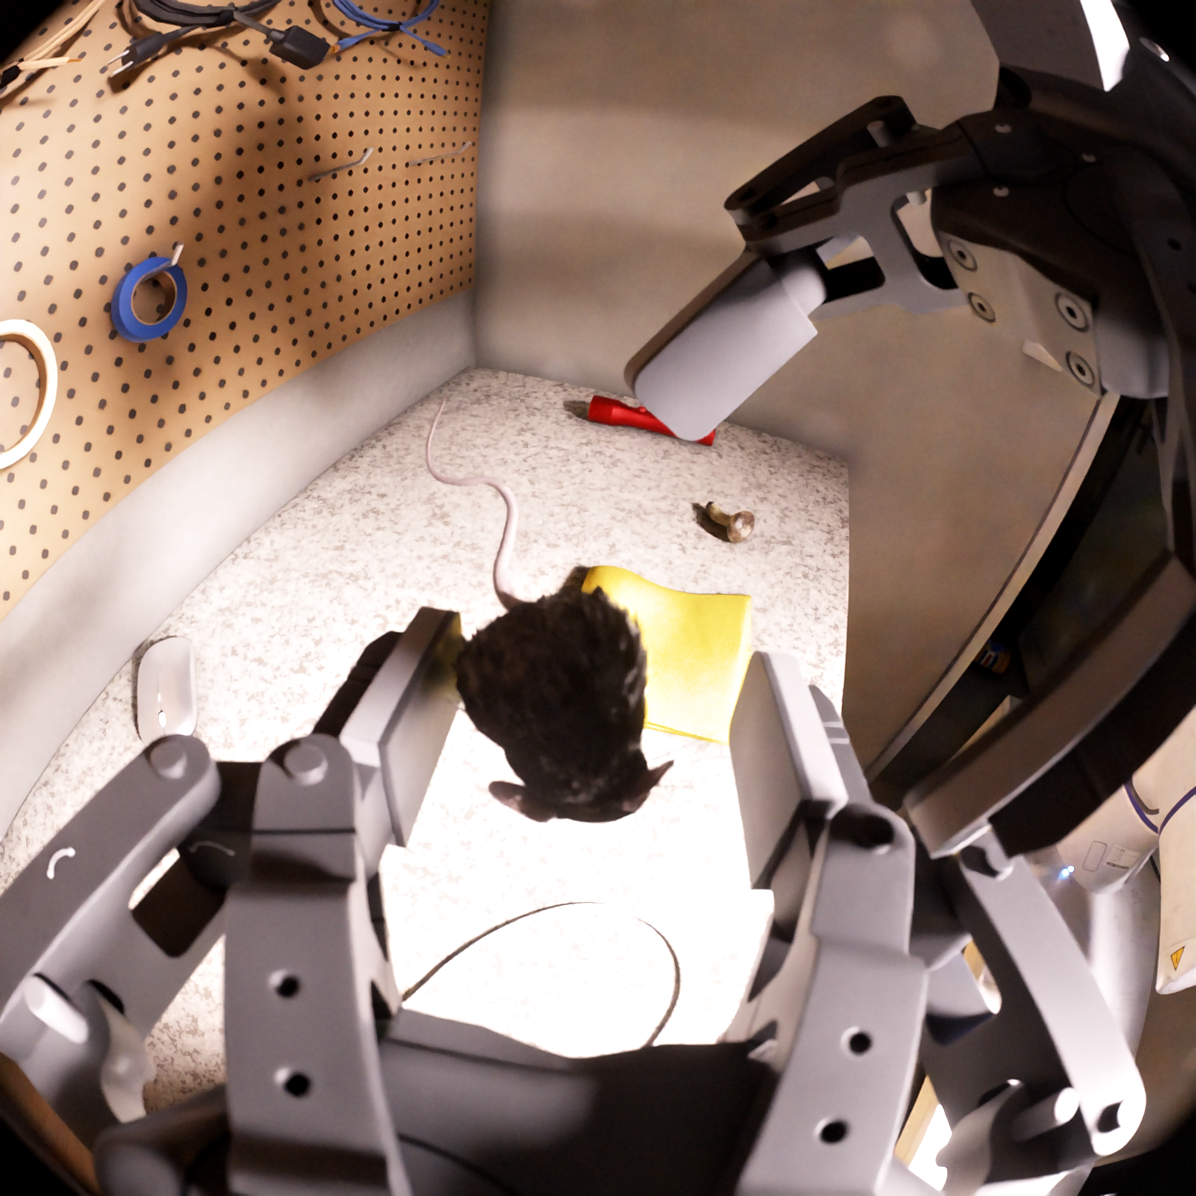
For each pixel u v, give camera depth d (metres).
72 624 0.316
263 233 0.360
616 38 0.446
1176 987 0.151
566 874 0.319
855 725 1.080
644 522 0.574
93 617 0.339
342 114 0.356
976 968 0.352
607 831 0.342
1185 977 0.138
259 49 0.219
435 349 0.737
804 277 0.095
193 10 0.111
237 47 0.198
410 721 0.074
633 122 0.532
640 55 0.459
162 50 0.137
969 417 0.626
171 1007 0.199
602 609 0.085
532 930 0.291
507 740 0.078
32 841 0.237
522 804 0.080
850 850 0.056
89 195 0.176
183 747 0.056
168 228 0.264
